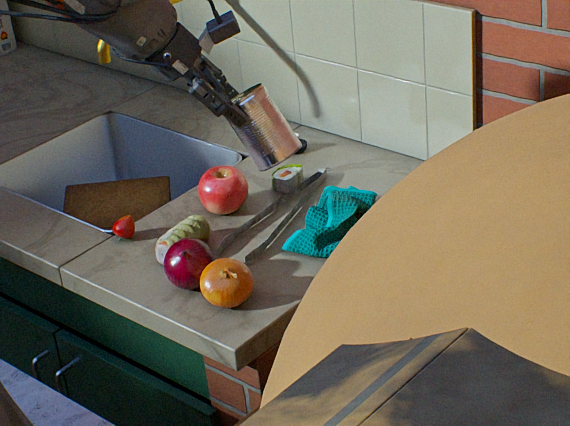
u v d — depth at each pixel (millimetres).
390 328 1053
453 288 1024
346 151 2108
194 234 1829
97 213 2177
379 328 1065
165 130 2265
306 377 1055
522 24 1799
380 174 2020
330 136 2168
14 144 2262
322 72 2121
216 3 2231
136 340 1872
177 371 1829
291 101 2213
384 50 1996
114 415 1984
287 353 1219
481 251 1031
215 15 1608
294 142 1689
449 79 1928
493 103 1906
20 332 2087
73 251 1884
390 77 2014
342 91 2109
